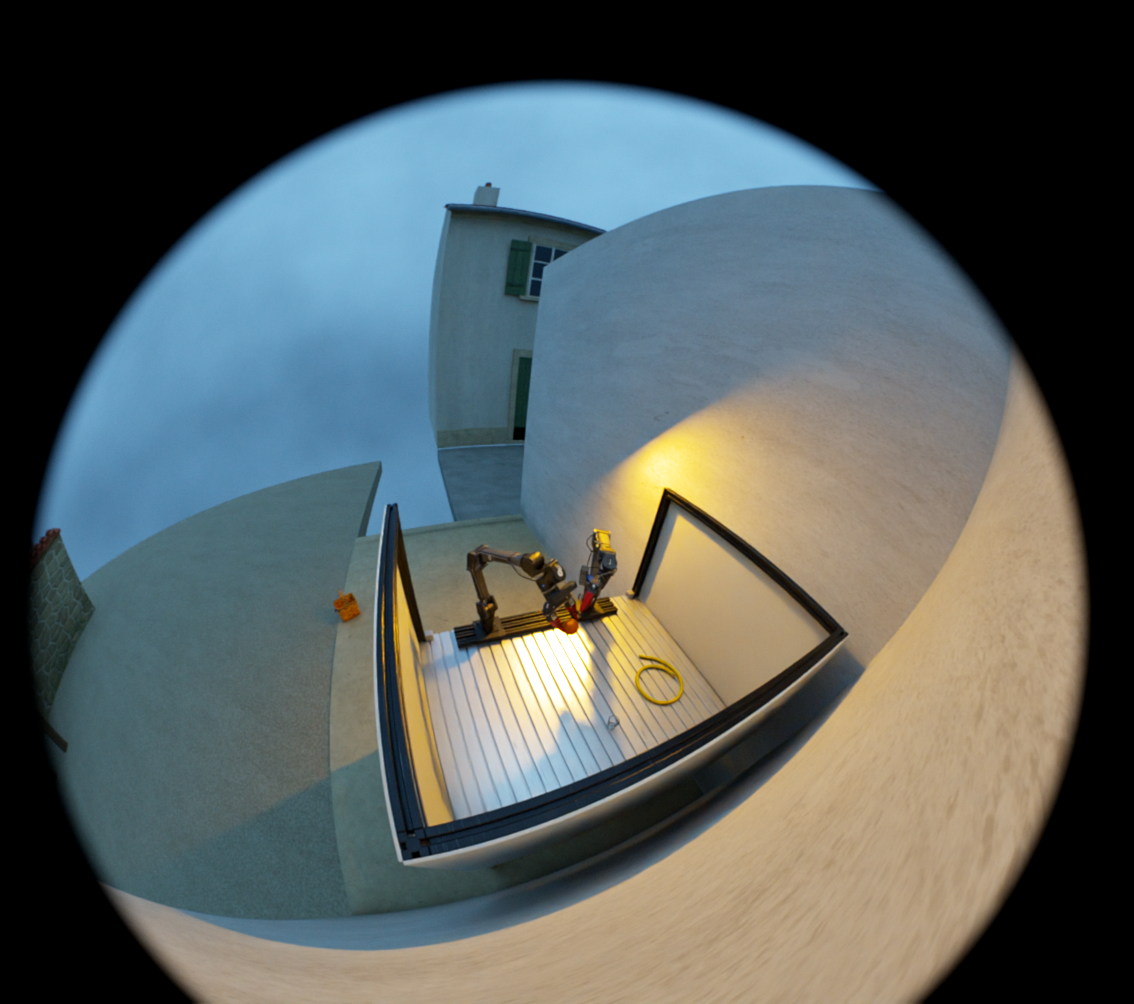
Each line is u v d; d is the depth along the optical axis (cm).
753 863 13.5
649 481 167.6
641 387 149.3
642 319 126.5
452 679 130.1
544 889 60.1
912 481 47.0
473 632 148.3
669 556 155.5
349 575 278.9
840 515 75.7
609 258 121.8
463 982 9.9
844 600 80.6
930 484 41.1
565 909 27.6
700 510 125.8
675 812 156.6
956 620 13.3
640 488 176.6
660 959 7.7
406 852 29.3
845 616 80.9
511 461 606.1
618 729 121.9
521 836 34.7
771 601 104.3
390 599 62.4
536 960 12.5
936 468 37.3
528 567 108.4
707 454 124.7
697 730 48.0
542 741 114.7
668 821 113.5
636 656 153.7
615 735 119.8
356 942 23.4
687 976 5.4
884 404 45.9
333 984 7.0
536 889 67.0
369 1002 5.7
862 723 23.4
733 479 115.8
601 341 165.8
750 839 19.0
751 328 76.8
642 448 165.2
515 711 123.1
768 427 91.5
